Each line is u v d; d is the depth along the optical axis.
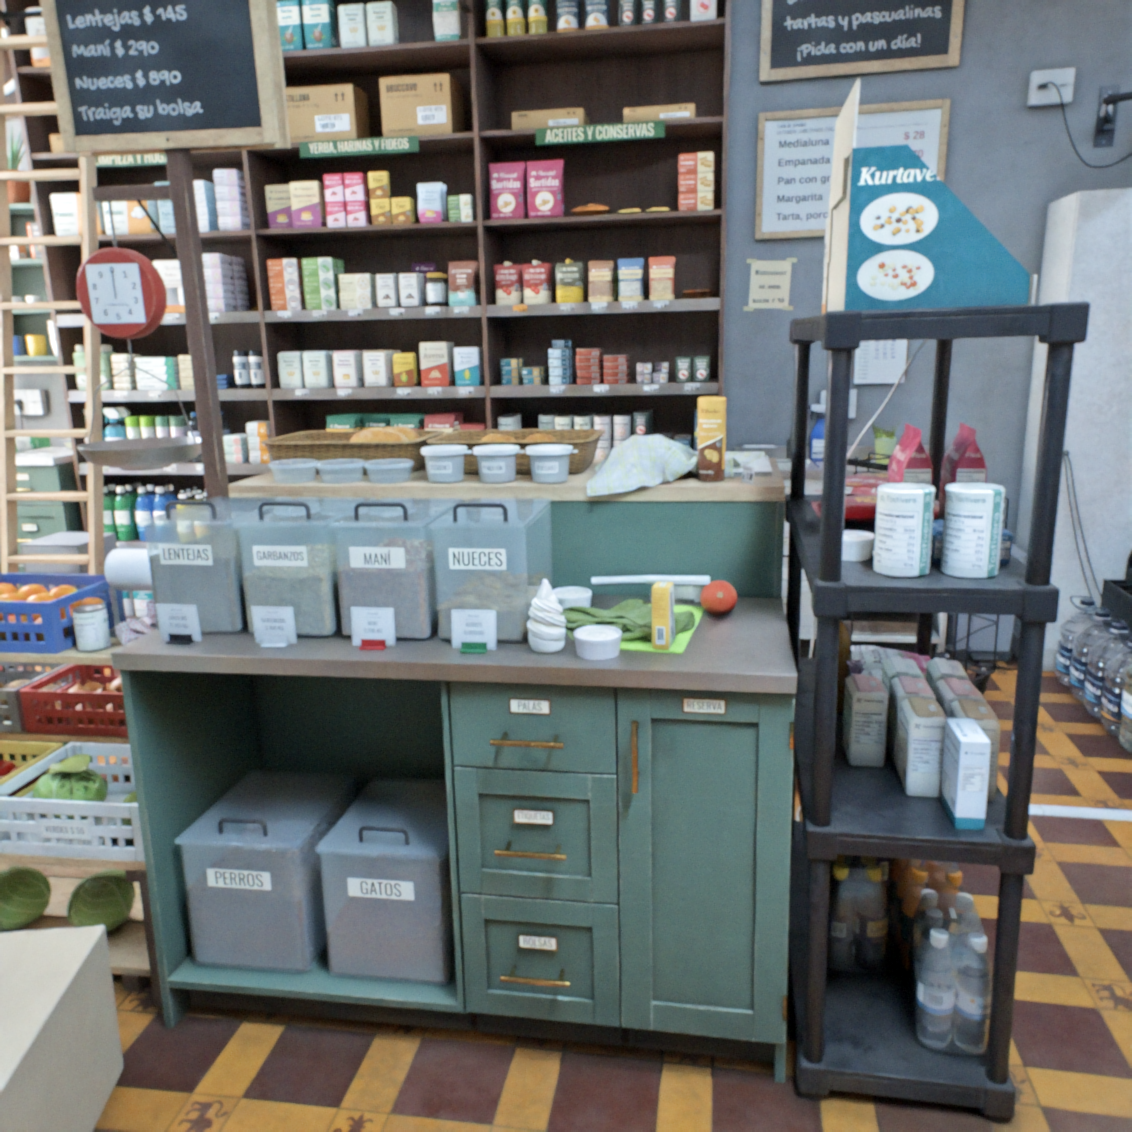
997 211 4.026
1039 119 3.926
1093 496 3.879
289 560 1.891
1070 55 3.860
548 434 2.550
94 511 4.038
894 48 3.945
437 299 4.154
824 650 1.639
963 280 1.602
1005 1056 1.758
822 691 1.656
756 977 1.818
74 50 2.109
